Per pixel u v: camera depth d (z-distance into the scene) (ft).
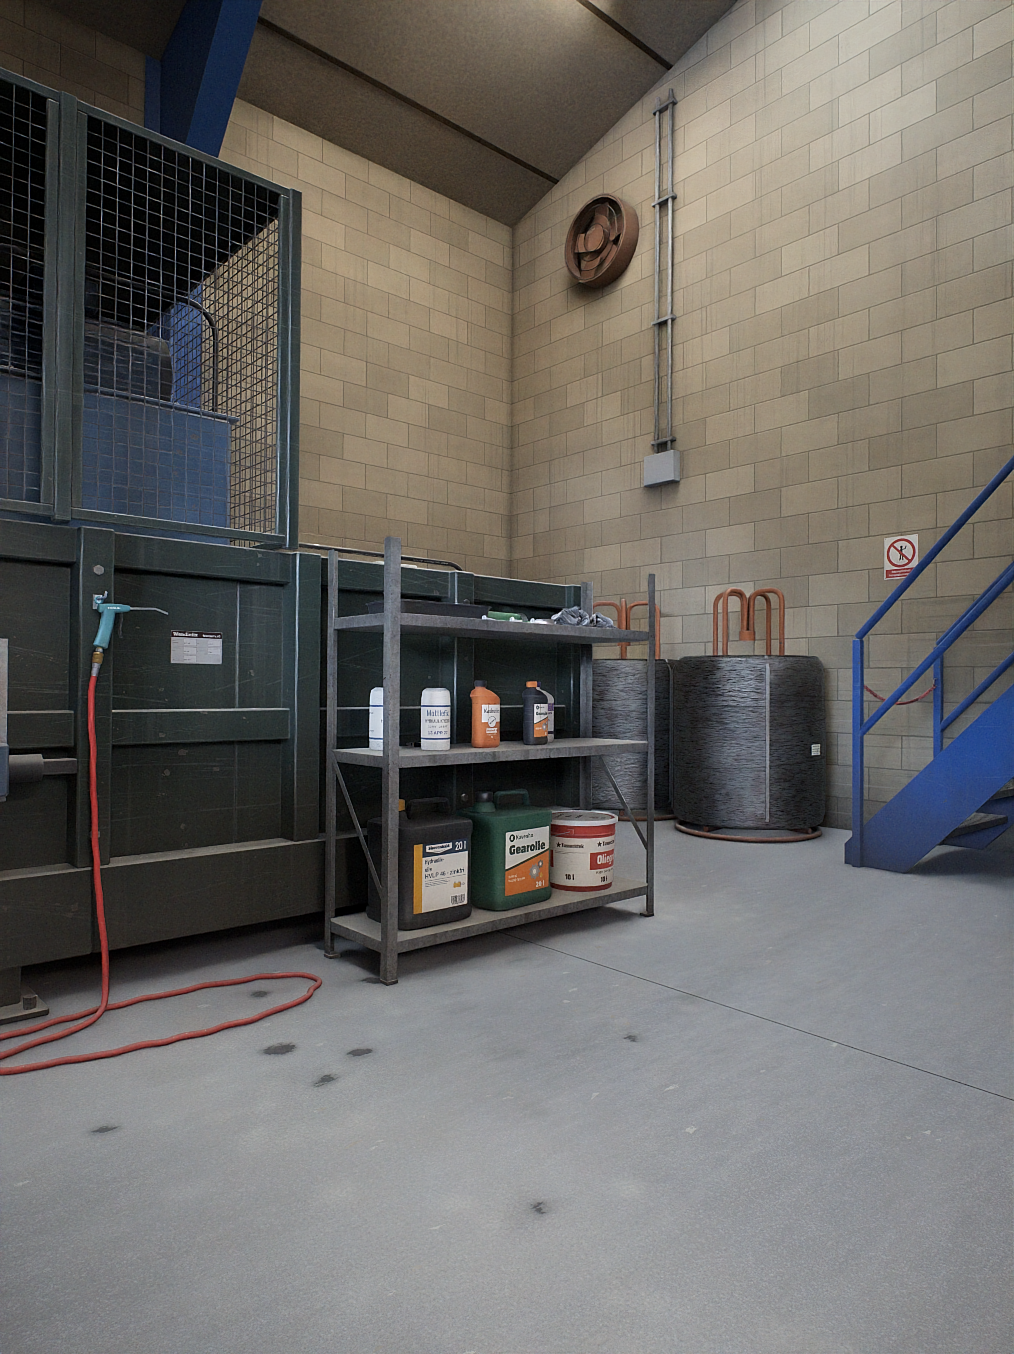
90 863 7.869
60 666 8.016
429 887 8.819
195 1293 4.052
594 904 10.159
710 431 20.263
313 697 9.368
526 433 25.026
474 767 11.263
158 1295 4.037
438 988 8.183
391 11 18.702
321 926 10.273
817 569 18.197
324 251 21.493
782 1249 4.400
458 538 24.221
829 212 18.116
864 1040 7.034
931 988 8.274
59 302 7.609
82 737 7.832
